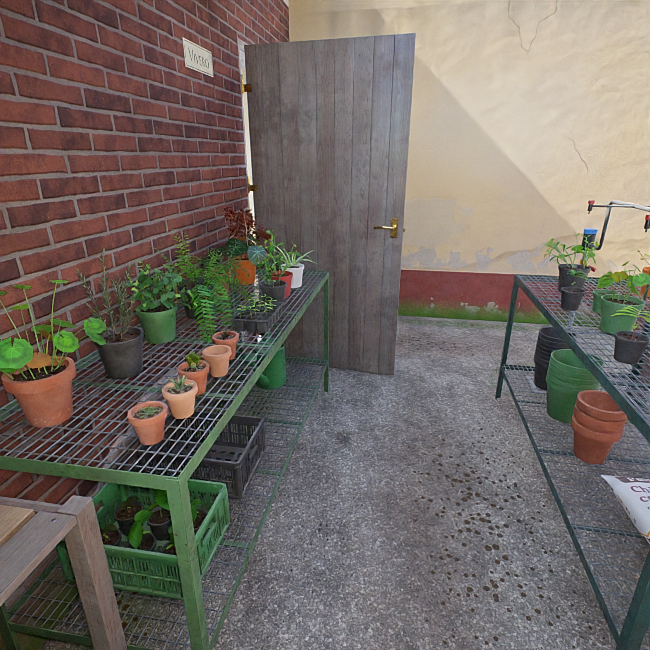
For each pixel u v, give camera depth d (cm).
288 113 263.4
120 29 155.7
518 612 148.5
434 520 185.1
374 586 157.0
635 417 116.2
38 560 74.5
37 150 124.5
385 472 212.9
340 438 238.3
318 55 248.1
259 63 258.2
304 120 262.2
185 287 173.5
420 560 167.0
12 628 122.1
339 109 254.7
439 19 334.1
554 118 343.6
